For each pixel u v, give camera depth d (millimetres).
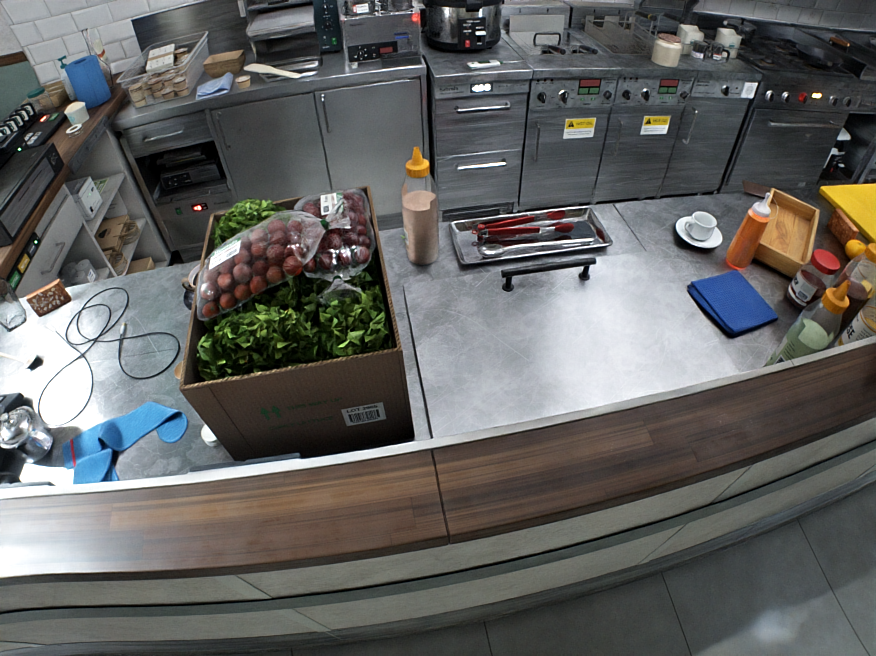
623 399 772
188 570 500
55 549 498
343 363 611
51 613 687
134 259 2249
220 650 1201
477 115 1983
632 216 1177
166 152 2025
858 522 1444
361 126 2042
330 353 660
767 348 894
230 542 524
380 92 1942
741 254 1017
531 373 811
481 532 545
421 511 553
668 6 2343
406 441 789
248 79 1805
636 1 2266
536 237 1122
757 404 630
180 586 619
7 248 1109
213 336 618
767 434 598
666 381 792
